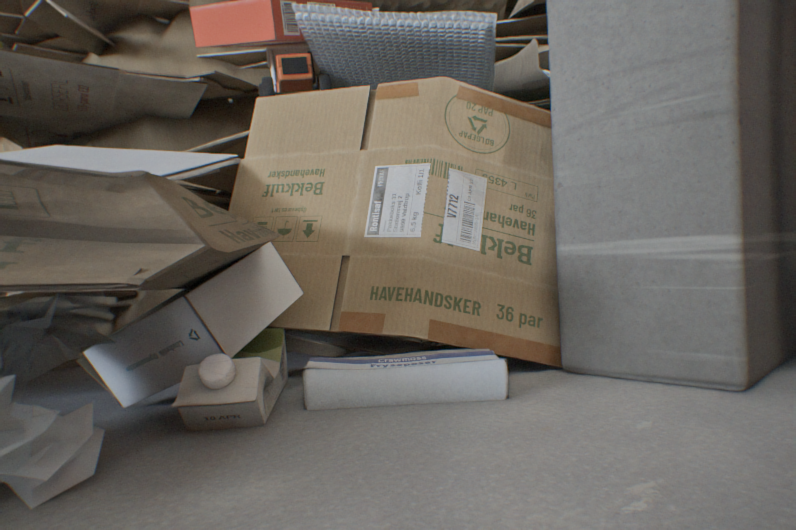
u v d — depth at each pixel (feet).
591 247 2.201
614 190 2.128
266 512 1.168
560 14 2.239
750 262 1.924
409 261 2.290
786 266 2.297
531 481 1.256
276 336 2.361
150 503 1.244
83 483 1.384
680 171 1.967
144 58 4.172
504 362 1.942
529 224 2.472
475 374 1.941
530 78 3.083
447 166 2.407
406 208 2.365
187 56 4.208
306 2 3.028
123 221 1.212
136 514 1.192
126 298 3.264
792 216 2.387
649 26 2.012
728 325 1.891
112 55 4.295
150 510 1.208
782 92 2.273
